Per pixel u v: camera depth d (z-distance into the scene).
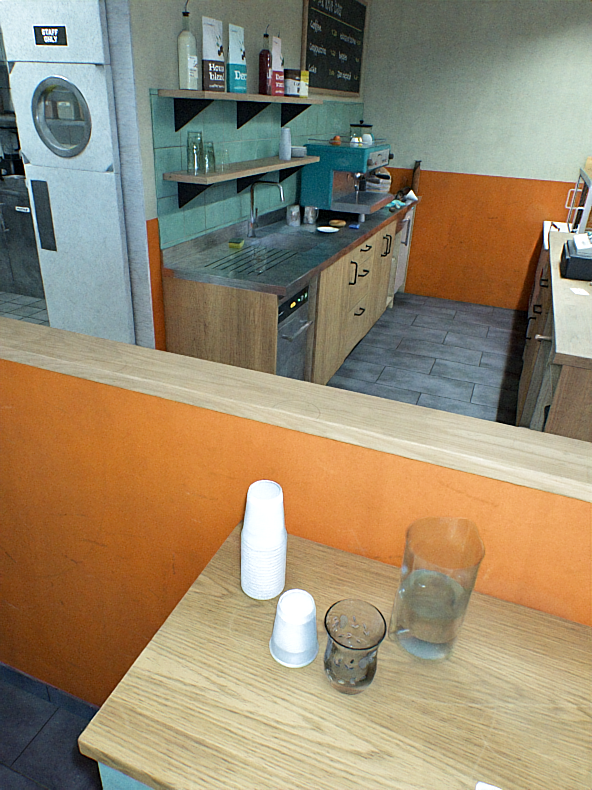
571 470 0.791
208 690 0.739
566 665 0.797
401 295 5.378
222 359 2.648
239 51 2.530
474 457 0.812
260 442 0.962
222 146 2.836
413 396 3.499
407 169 4.999
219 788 0.635
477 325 4.716
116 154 2.253
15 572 1.433
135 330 2.622
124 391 1.032
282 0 3.134
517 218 4.832
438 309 5.049
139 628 1.329
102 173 2.289
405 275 5.371
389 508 0.918
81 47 2.101
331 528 0.981
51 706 1.634
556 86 4.356
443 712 0.727
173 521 1.128
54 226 2.489
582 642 0.833
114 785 0.704
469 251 5.087
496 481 0.826
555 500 0.804
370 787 0.643
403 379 3.712
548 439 0.864
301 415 0.897
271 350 2.527
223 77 2.421
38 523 1.306
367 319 4.089
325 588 0.904
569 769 0.670
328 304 3.085
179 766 0.654
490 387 3.662
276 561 0.853
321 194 3.786
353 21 4.201
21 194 4.317
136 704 0.718
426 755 0.677
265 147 3.290
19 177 4.626
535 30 4.263
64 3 2.056
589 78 4.260
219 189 2.895
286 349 2.742
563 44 4.235
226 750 0.672
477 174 4.809
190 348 2.692
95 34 2.060
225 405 0.942
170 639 0.806
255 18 2.900
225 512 1.063
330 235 3.352
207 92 2.219
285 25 3.231
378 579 0.926
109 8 2.050
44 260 2.591
